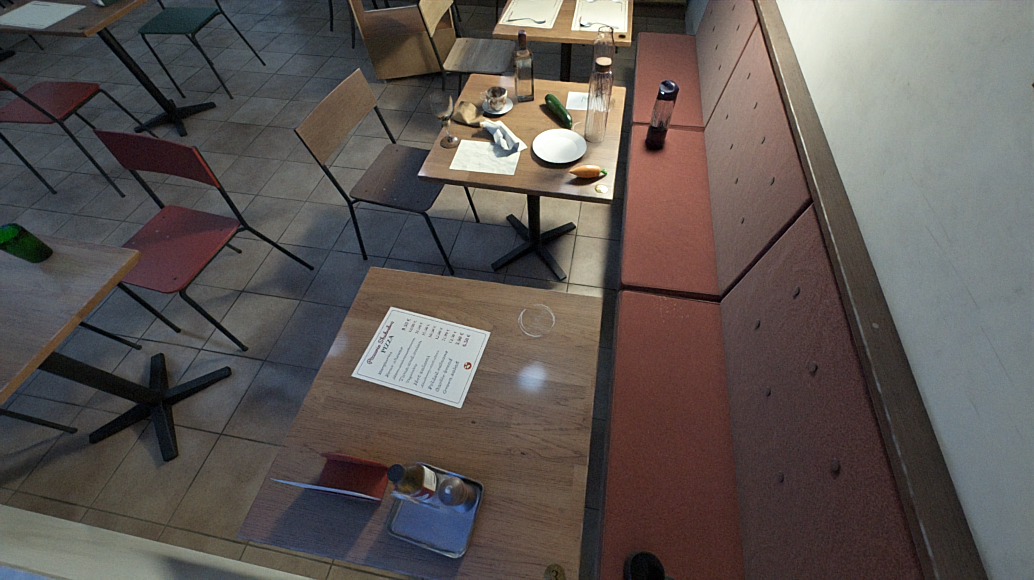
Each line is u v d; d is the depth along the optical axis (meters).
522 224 2.195
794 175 1.099
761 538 0.947
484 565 0.759
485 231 2.231
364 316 1.071
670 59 2.375
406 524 0.795
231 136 2.754
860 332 0.747
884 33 0.918
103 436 1.607
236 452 1.590
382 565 0.762
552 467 0.854
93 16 2.135
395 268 2.094
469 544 0.779
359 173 2.520
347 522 0.802
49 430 1.648
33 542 1.069
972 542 0.559
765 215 1.217
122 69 3.286
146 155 1.519
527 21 2.032
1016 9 0.621
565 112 1.514
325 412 0.927
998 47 0.641
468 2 3.849
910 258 0.755
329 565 1.377
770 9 1.506
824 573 0.745
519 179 1.367
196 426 1.649
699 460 1.130
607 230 2.224
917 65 0.805
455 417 0.917
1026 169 0.574
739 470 1.095
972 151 0.661
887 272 0.807
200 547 1.411
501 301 1.091
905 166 0.799
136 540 1.369
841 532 0.725
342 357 1.004
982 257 0.619
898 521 0.623
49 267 1.179
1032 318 0.540
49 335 1.051
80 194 2.445
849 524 0.711
